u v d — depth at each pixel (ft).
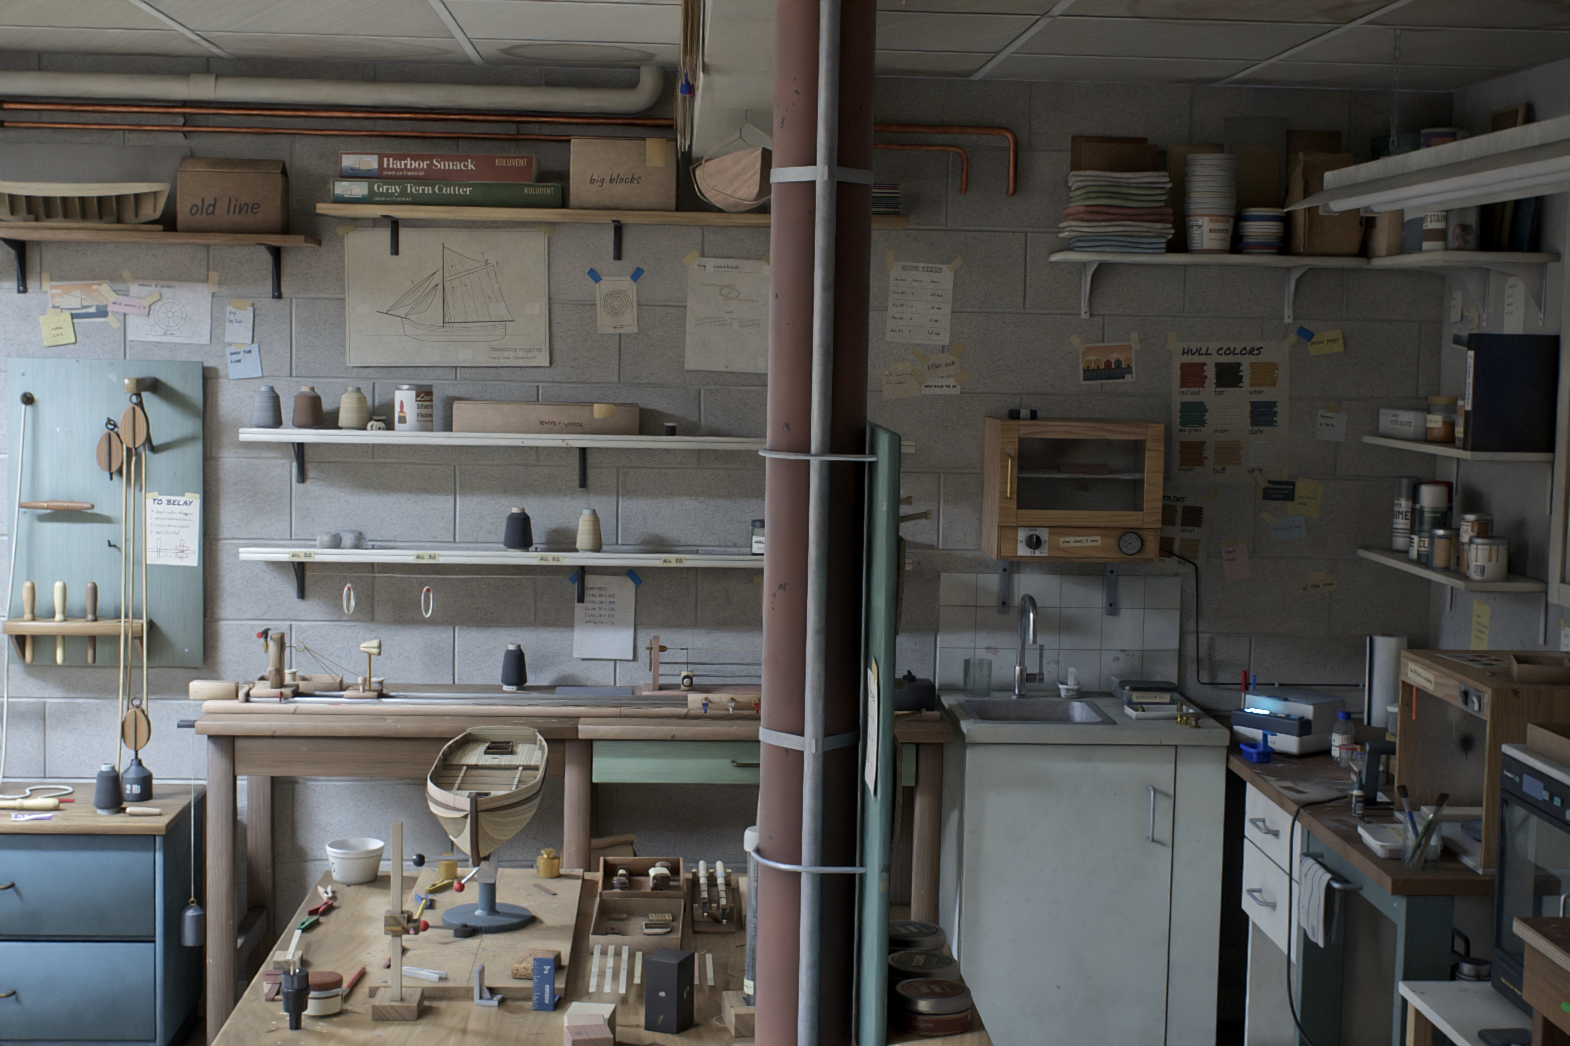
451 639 18.352
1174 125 18.296
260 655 18.281
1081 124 18.255
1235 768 16.814
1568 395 15.828
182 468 18.004
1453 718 14.847
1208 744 16.917
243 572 18.214
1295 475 18.607
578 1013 9.716
